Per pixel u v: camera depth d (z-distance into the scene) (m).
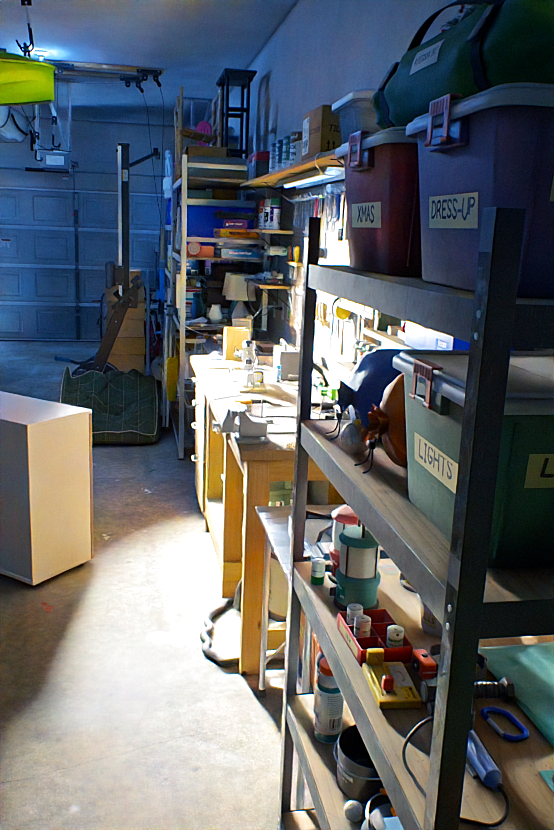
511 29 1.109
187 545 4.280
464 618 0.997
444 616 1.029
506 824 1.147
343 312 3.512
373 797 1.629
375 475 1.517
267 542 2.777
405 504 1.360
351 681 1.497
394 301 1.229
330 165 3.393
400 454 1.506
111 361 7.417
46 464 3.626
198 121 10.514
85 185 11.043
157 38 5.965
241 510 3.592
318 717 1.920
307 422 1.919
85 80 7.837
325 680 1.893
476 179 1.063
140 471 5.536
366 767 1.694
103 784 2.428
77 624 3.390
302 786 2.257
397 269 1.463
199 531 4.484
